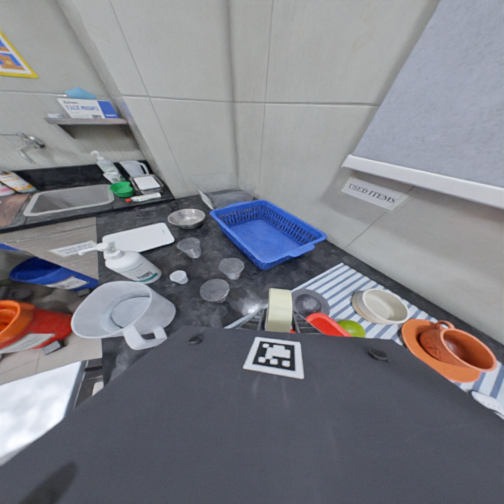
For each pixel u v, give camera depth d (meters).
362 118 0.346
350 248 0.556
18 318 0.733
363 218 0.462
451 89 0.215
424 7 0.228
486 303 0.344
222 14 0.458
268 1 0.370
